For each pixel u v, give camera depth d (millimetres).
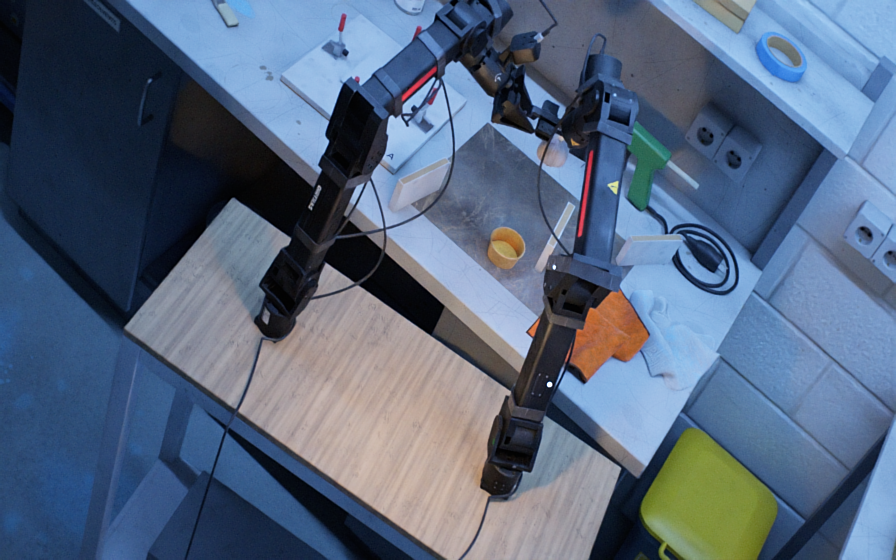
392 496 1989
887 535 2315
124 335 2003
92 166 2807
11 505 2674
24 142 2925
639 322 2364
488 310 2289
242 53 2473
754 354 2847
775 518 2891
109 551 2536
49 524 2682
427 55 1906
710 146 2574
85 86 2696
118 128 2692
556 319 1903
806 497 2936
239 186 3157
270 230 2243
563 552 2045
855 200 2536
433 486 2031
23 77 2815
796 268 2686
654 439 2244
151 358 2007
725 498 2841
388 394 2114
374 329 2191
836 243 2604
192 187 2900
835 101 2298
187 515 2543
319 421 2026
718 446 2944
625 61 2666
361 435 2040
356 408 2070
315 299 2183
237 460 2970
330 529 2949
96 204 2862
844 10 2375
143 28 2452
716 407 2976
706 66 2561
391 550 2790
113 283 2961
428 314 3173
